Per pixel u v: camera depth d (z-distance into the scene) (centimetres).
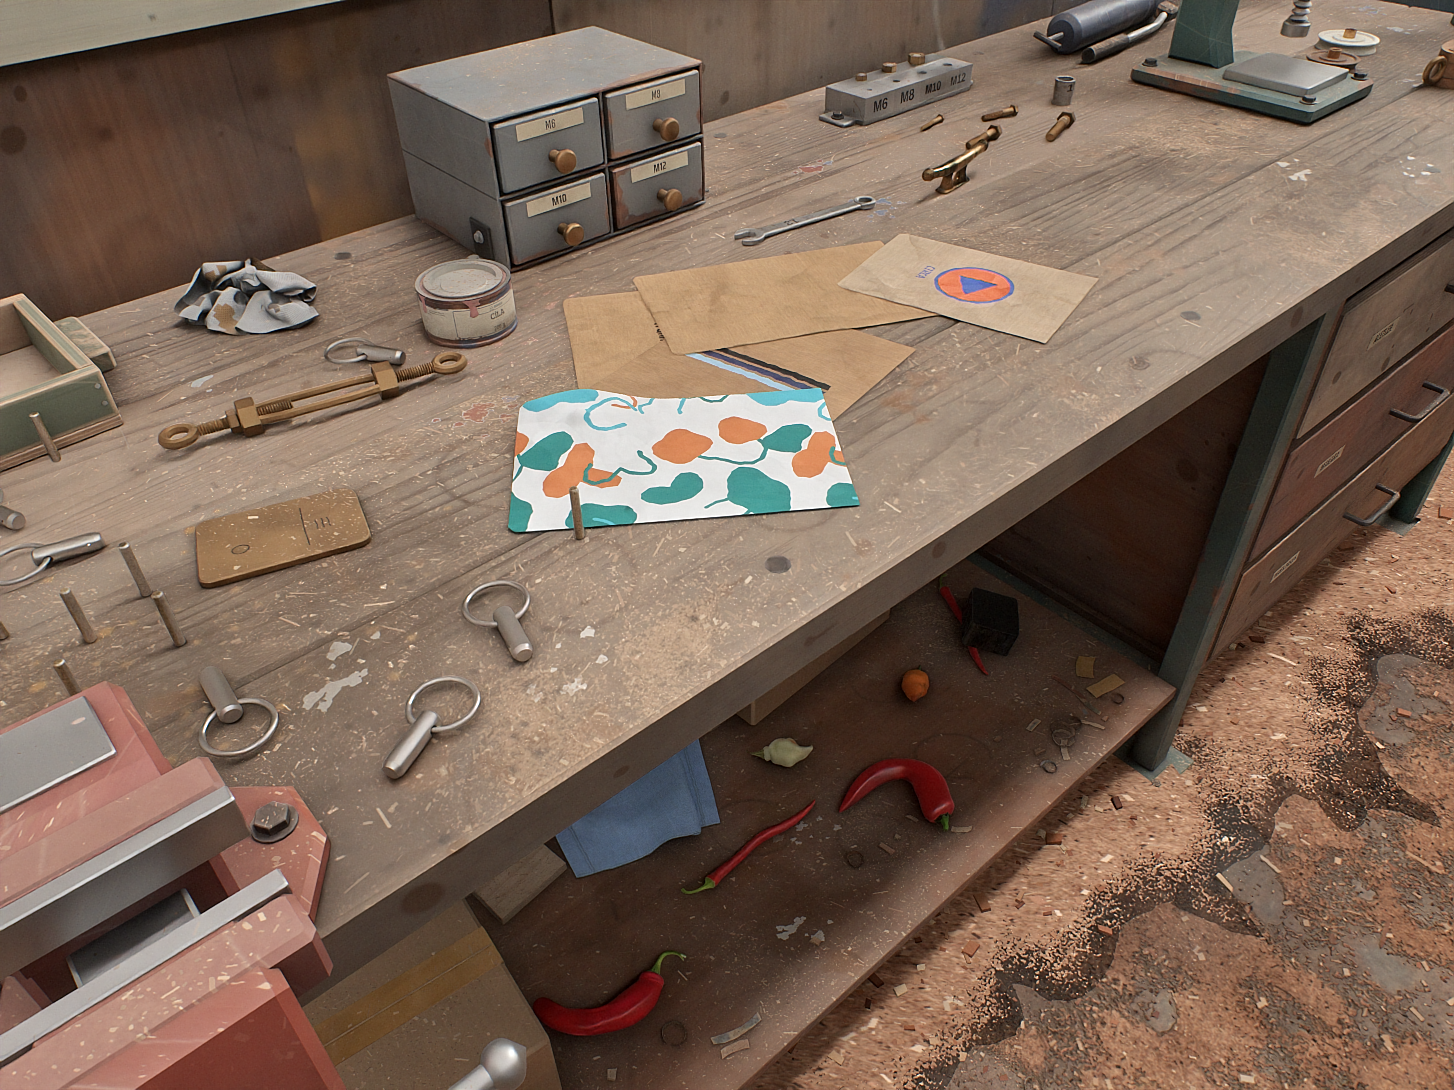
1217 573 136.7
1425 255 128.4
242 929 36.6
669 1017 115.2
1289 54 153.9
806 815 134.8
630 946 121.6
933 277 100.9
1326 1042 130.7
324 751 58.6
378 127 112.2
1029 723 145.7
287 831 52.4
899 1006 134.3
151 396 87.5
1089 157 124.4
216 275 98.4
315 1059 36.1
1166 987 136.4
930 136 130.8
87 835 39.7
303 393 84.5
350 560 71.1
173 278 105.9
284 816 52.4
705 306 96.9
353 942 52.0
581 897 126.5
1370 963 138.4
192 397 87.3
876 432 81.5
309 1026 36.2
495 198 98.9
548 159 99.8
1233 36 161.4
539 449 79.4
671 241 108.8
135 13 91.4
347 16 104.9
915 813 134.8
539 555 71.1
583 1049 112.7
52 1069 33.1
